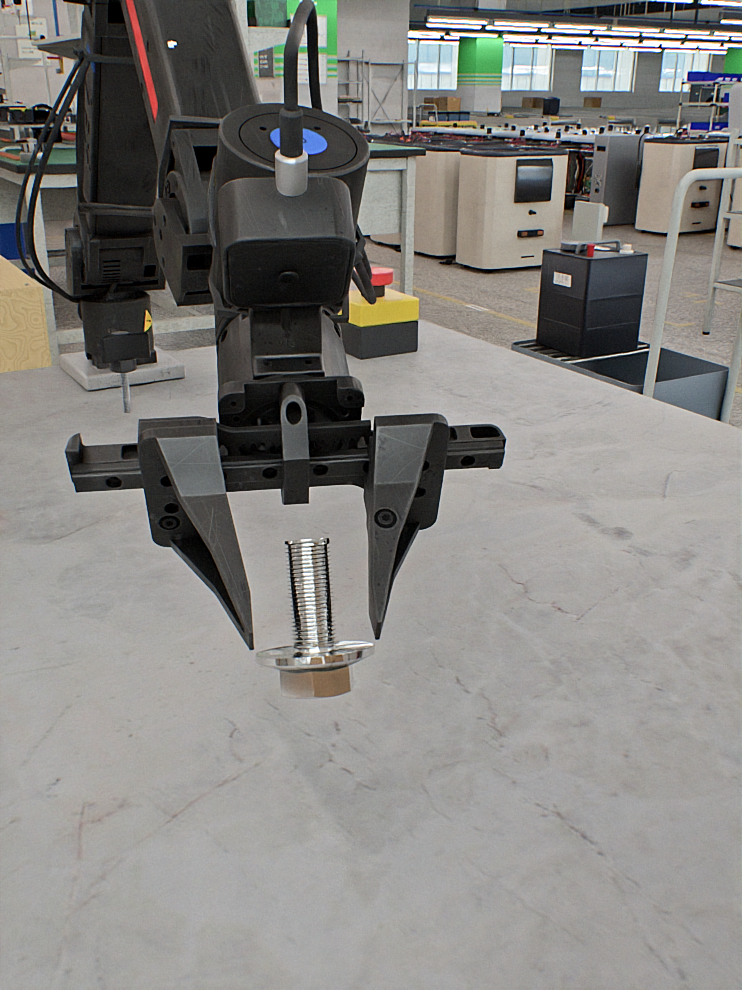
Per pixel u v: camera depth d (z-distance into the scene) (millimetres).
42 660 445
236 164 380
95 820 347
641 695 422
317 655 321
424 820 349
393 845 337
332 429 379
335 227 331
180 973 288
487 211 5688
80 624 475
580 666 443
